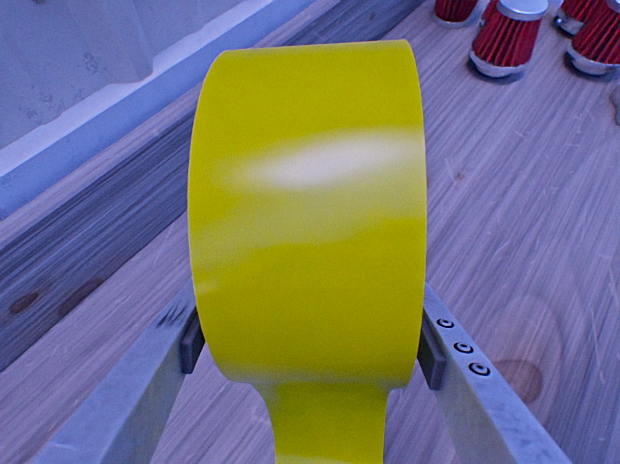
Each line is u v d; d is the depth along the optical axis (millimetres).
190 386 296
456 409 68
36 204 266
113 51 290
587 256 356
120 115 312
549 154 426
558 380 298
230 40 366
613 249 360
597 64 471
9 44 244
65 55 276
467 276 346
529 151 428
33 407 289
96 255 319
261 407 288
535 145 433
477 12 584
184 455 272
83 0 259
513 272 348
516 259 355
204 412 286
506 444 52
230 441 276
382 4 496
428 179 407
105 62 297
